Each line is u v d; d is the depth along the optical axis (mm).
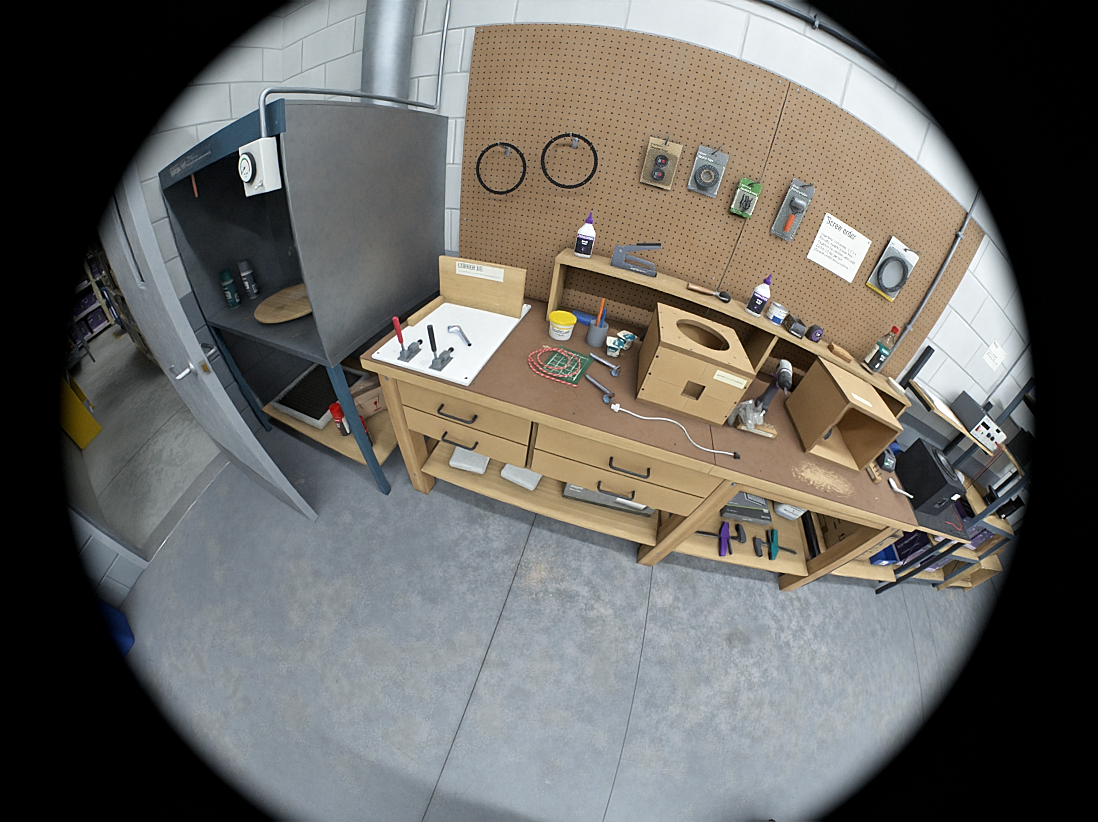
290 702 661
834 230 741
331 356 855
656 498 974
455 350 957
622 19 502
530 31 577
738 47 461
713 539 1274
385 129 645
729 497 903
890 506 735
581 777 683
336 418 1358
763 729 774
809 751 634
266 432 1554
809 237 804
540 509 1293
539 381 920
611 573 1348
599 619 1182
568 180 962
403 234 977
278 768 441
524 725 827
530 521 1496
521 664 1008
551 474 1036
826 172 624
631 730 831
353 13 496
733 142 697
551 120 815
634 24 507
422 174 914
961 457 904
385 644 960
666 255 1057
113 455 990
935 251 554
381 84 654
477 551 1341
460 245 1247
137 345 1748
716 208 876
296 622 906
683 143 759
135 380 1523
